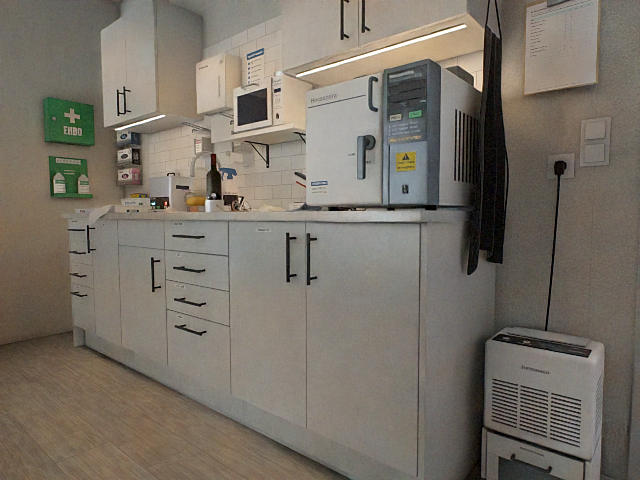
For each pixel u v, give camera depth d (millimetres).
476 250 1271
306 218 1326
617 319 1324
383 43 1481
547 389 1206
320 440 1478
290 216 1372
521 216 1492
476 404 1451
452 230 1232
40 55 2961
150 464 1479
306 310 1402
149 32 2445
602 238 1339
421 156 1111
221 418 1811
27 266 2950
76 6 3126
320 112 1327
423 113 1101
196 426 1743
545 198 1439
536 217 1461
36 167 2969
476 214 1260
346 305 1290
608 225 1327
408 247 1142
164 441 1629
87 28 3190
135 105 2598
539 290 1466
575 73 1351
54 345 2829
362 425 1274
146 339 2138
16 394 2059
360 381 1271
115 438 1651
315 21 1633
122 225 2248
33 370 2376
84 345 2827
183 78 2568
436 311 1168
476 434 1463
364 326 1250
